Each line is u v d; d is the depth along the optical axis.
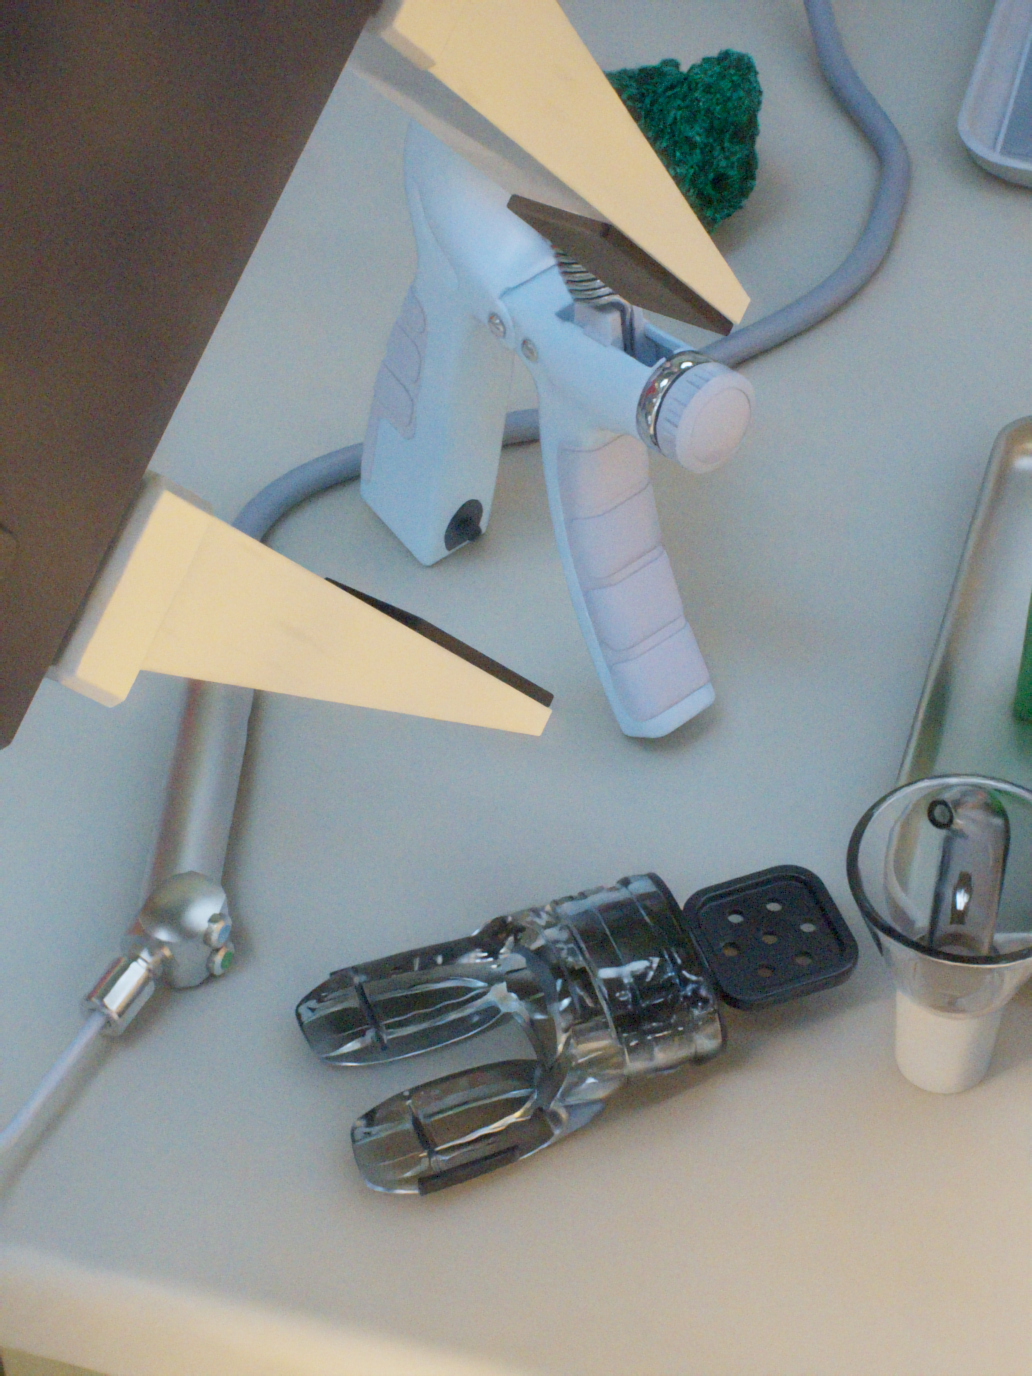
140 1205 0.708
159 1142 0.718
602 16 0.988
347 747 0.795
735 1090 0.728
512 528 0.844
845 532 0.843
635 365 0.716
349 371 0.884
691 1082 0.729
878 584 0.831
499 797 0.784
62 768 0.790
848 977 0.731
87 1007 0.727
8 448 0.347
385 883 0.767
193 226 0.357
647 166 0.421
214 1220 0.705
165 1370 0.708
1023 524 0.841
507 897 0.764
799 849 0.773
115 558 0.371
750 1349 0.684
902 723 0.800
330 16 0.362
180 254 0.357
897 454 0.862
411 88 0.400
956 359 0.887
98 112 0.342
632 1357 0.683
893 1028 0.739
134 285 0.353
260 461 0.860
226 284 0.363
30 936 0.756
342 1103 0.725
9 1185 0.711
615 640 0.775
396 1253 0.700
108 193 0.346
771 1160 0.715
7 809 0.782
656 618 0.778
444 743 0.795
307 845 0.774
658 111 0.889
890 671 0.811
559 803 0.783
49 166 0.339
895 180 0.924
